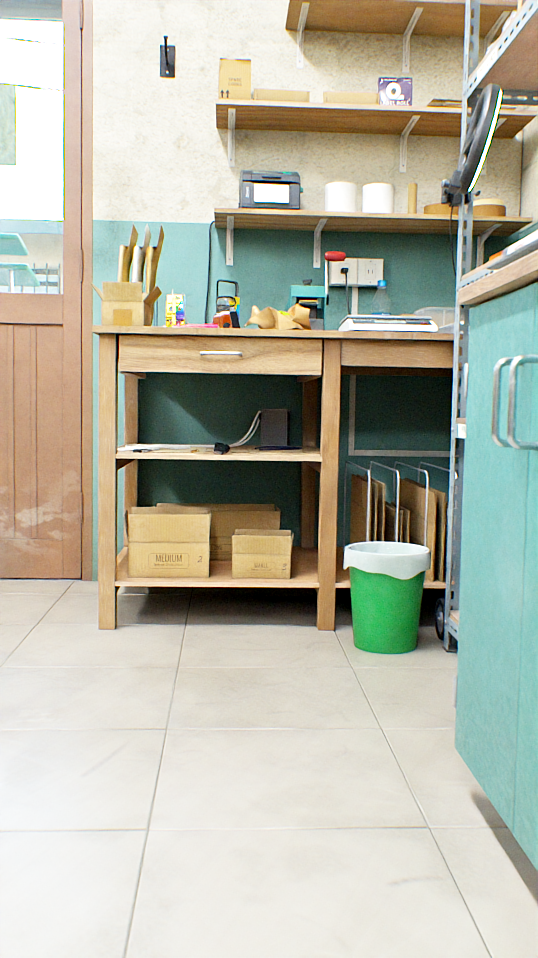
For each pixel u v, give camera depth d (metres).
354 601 2.263
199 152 2.975
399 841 1.264
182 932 1.037
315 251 3.018
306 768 1.515
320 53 2.969
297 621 2.553
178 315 2.532
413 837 1.277
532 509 1.071
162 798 1.391
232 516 2.748
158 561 2.469
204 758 1.551
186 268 3.005
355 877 1.165
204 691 1.912
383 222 2.858
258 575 2.484
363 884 1.148
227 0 2.939
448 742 1.645
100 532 2.395
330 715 1.777
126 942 1.018
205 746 1.605
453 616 2.212
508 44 1.826
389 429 3.088
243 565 2.482
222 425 3.056
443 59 2.992
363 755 1.575
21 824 1.294
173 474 3.061
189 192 2.984
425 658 2.198
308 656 2.196
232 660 2.151
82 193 2.966
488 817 1.344
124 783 1.441
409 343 2.406
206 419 3.051
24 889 1.122
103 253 2.986
